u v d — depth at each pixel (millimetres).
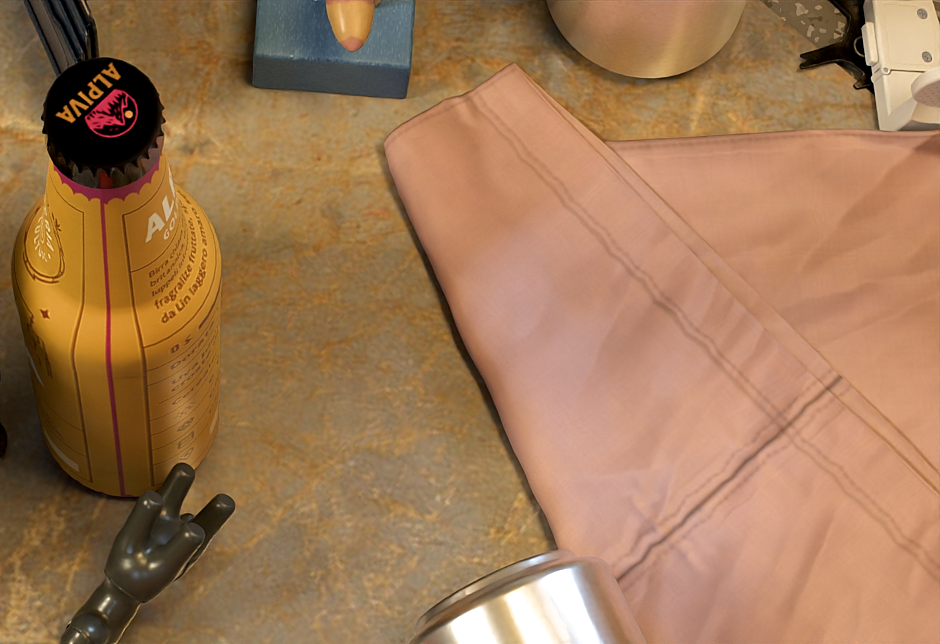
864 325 827
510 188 827
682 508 797
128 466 751
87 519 784
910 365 823
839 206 840
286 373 805
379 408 804
